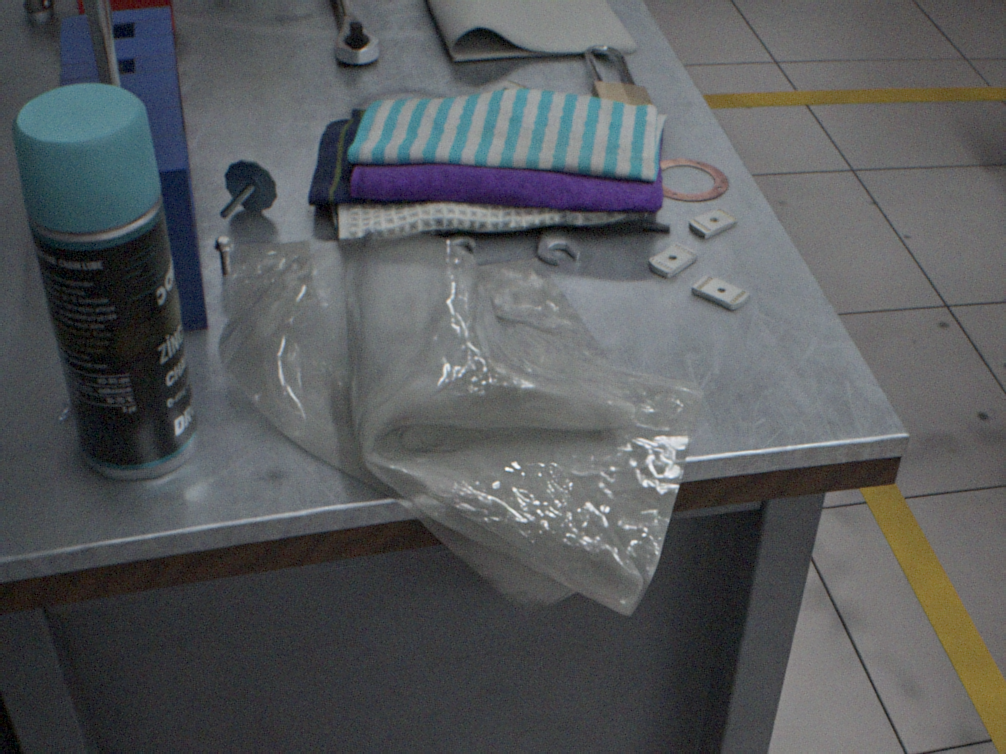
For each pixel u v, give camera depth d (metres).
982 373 2.419
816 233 2.625
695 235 0.977
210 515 0.766
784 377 0.891
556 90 1.084
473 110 0.979
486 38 1.121
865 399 0.887
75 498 0.764
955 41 3.214
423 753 1.120
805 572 0.985
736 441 0.848
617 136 0.987
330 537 0.796
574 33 1.137
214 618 0.947
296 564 0.803
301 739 1.065
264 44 1.091
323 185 0.943
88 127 0.633
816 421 0.868
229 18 1.114
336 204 0.945
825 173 2.764
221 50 1.079
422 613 1.005
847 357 0.911
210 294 0.884
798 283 0.955
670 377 0.878
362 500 0.785
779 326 0.923
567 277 0.931
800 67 3.035
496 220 0.940
